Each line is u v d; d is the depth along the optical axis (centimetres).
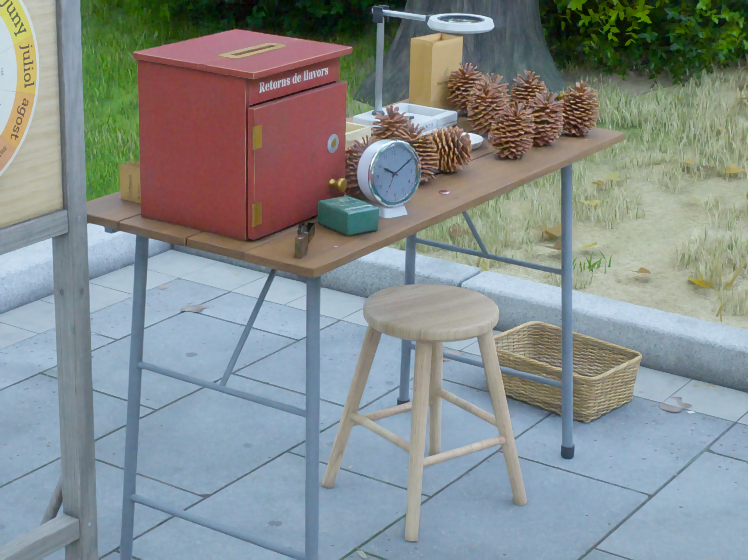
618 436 398.5
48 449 383.7
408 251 392.8
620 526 354.2
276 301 483.0
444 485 371.1
